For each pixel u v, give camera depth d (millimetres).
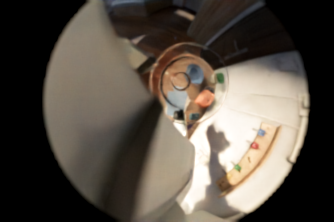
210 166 160
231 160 105
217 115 305
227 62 309
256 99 110
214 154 191
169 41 931
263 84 79
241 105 179
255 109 108
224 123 238
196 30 739
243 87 184
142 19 553
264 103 73
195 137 384
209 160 189
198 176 159
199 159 215
